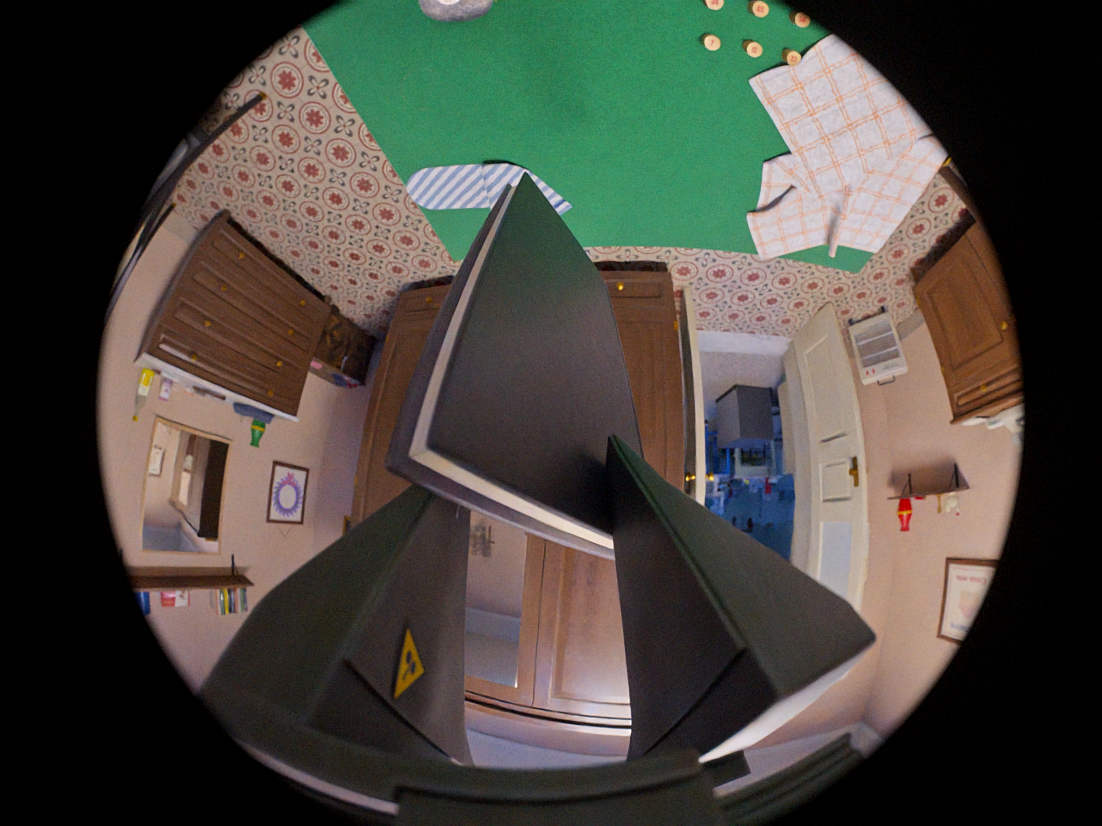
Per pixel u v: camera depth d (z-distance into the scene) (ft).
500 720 4.736
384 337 7.964
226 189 2.458
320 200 3.330
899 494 4.377
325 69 1.480
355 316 6.839
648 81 0.696
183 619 2.455
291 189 2.961
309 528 6.662
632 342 4.267
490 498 0.226
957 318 2.114
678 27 0.471
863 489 3.598
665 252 4.514
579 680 3.066
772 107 0.647
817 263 1.354
